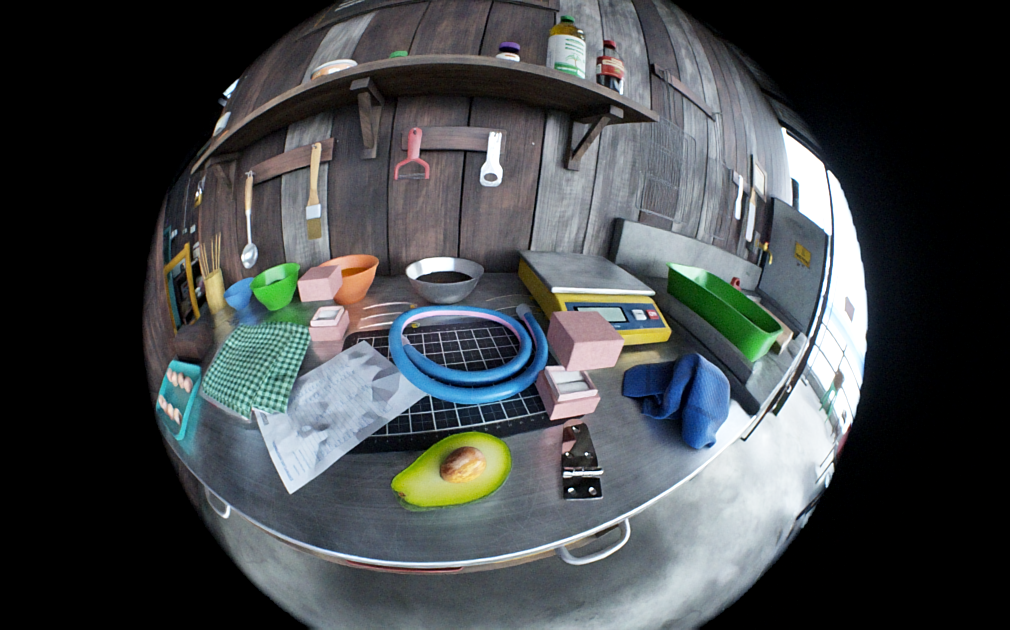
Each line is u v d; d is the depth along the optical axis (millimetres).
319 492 154
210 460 86
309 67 195
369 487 178
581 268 522
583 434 254
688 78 381
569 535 160
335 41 165
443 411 268
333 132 366
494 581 555
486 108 436
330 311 361
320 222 425
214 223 303
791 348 449
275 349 273
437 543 146
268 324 303
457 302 493
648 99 456
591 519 173
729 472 856
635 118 367
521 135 488
